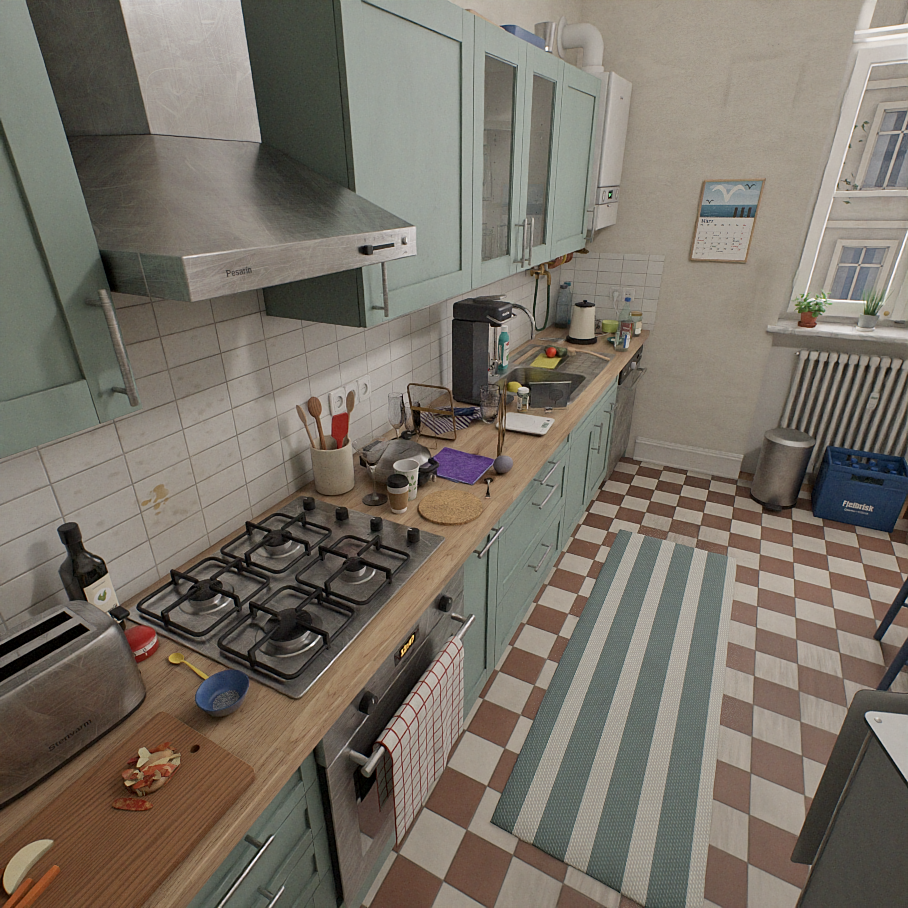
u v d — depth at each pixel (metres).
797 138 2.924
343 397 1.877
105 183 0.889
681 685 2.209
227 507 1.535
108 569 1.265
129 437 1.245
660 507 3.396
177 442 1.355
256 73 1.259
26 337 0.753
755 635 2.456
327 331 1.757
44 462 1.104
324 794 1.175
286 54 1.210
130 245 0.795
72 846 0.830
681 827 1.740
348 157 1.236
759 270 3.213
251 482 1.595
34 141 0.715
